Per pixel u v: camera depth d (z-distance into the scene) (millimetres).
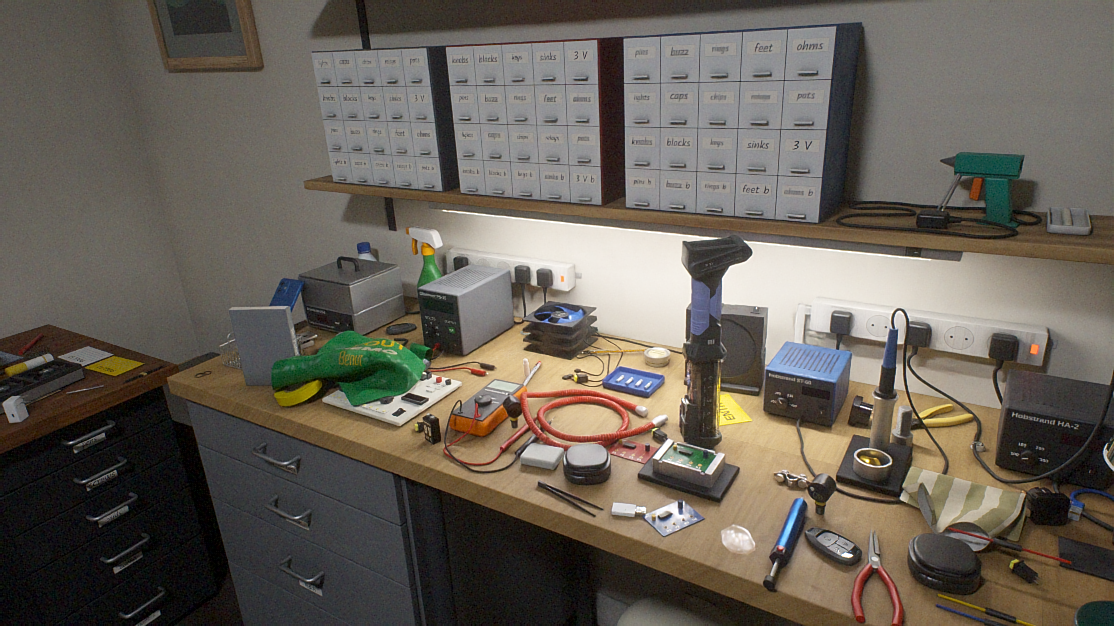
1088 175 1052
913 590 844
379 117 1507
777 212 1124
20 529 1636
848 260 1268
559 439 1190
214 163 2171
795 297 1341
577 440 1154
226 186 2179
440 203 1497
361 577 1379
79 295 2240
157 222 2406
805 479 1032
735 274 1390
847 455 1085
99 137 2222
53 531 1694
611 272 1541
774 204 1122
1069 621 796
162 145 2283
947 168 1141
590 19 1375
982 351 1170
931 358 1250
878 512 977
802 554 907
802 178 1087
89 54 2169
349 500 1313
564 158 1298
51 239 2154
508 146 1356
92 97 2191
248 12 1850
